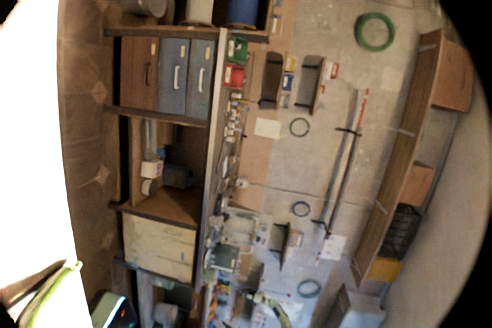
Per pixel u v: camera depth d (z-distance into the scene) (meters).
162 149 1.976
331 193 1.988
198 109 1.361
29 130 0.335
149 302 2.293
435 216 1.714
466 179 1.428
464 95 1.287
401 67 1.594
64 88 1.166
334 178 1.946
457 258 1.348
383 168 1.832
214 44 1.237
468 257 1.232
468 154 1.439
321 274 2.240
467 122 1.479
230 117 1.571
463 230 1.360
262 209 2.174
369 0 1.511
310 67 1.740
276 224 2.183
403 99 1.654
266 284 2.417
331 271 2.207
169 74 1.338
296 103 1.839
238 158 2.043
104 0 1.275
